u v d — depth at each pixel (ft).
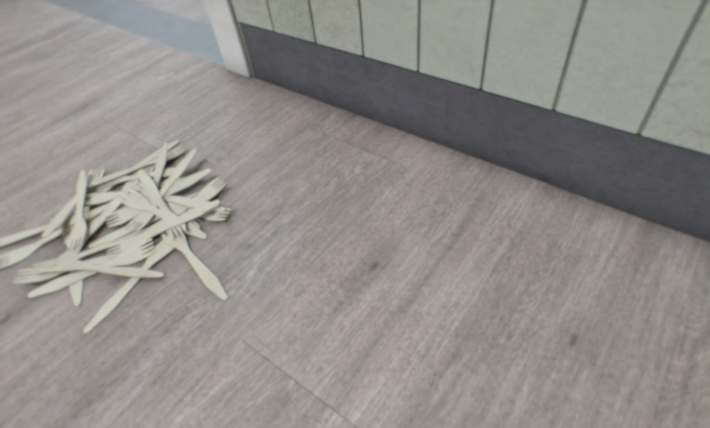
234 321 1.632
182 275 1.800
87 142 2.516
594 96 1.581
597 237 1.747
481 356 1.458
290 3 2.205
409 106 2.179
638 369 1.383
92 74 3.088
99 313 1.698
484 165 2.092
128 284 1.778
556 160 1.861
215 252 1.869
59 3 4.128
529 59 1.640
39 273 1.804
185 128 2.524
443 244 1.792
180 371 1.514
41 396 1.495
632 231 1.751
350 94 2.386
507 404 1.347
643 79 1.447
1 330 1.692
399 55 2.001
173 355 1.557
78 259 1.874
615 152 1.677
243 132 2.446
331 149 2.274
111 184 2.191
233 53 2.779
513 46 1.646
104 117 2.685
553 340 1.473
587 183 1.841
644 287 1.577
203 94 2.765
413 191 2.014
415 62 1.972
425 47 1.889
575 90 1.610
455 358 1.462
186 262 1.845
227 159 2.294
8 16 3.997
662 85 1.438
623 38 1.406
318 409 1.387
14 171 2.386
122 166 2.333
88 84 2.992
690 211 1.647
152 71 3.039
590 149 1.733
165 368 1.526
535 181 1.990
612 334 1.468
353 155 2.226
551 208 1.872
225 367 1.510
